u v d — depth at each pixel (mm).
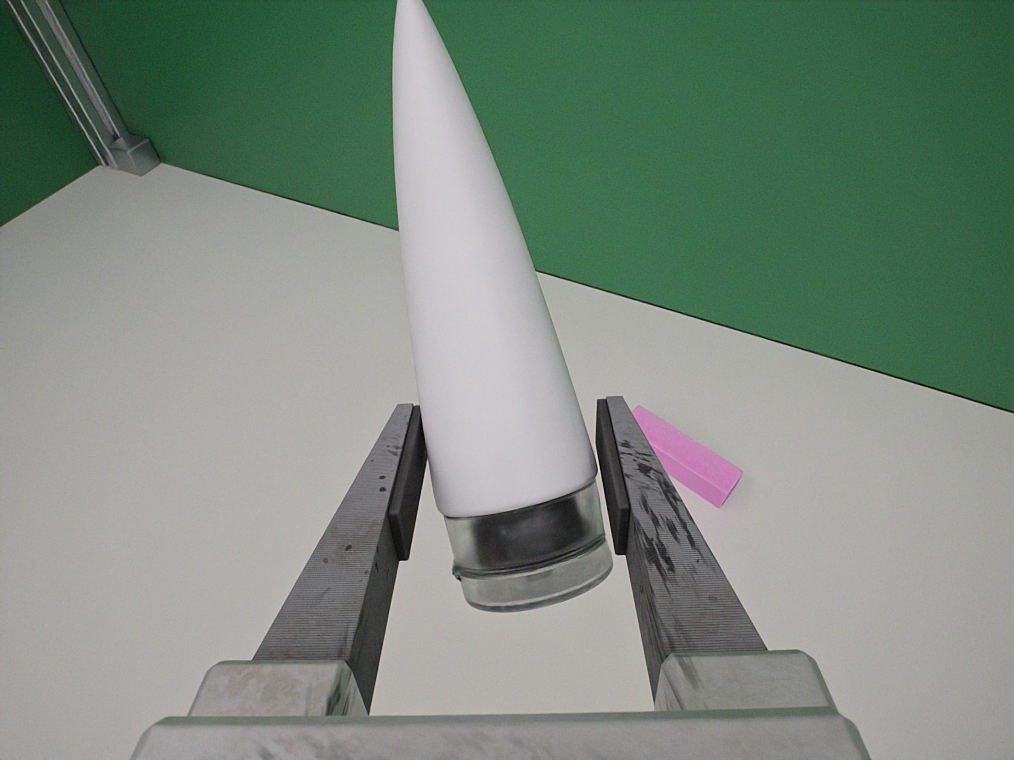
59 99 705
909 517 435
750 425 490
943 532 426
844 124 394
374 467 109
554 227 568
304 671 73
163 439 492
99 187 741
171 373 539
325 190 674
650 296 578
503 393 106
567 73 453
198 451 484
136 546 432
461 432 108
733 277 520
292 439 490
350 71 540
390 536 101
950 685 362
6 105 657
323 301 596
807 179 431
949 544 420
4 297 611
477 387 106
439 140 104
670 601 81
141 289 614
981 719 349
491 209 107
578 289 600
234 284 616
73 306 600
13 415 511
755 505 444
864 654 375
